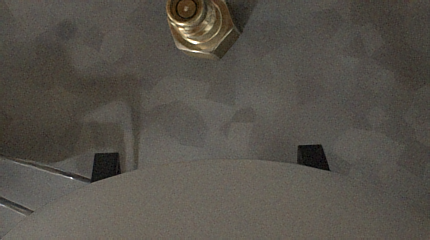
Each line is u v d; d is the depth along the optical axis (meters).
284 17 0.247
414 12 0.240
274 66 0.246
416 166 0.237
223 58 0.249
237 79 0.248
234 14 0.249
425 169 0.237
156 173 0.115
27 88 0.259
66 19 0.259
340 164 0.241
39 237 0.110
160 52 0.253
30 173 0.257
